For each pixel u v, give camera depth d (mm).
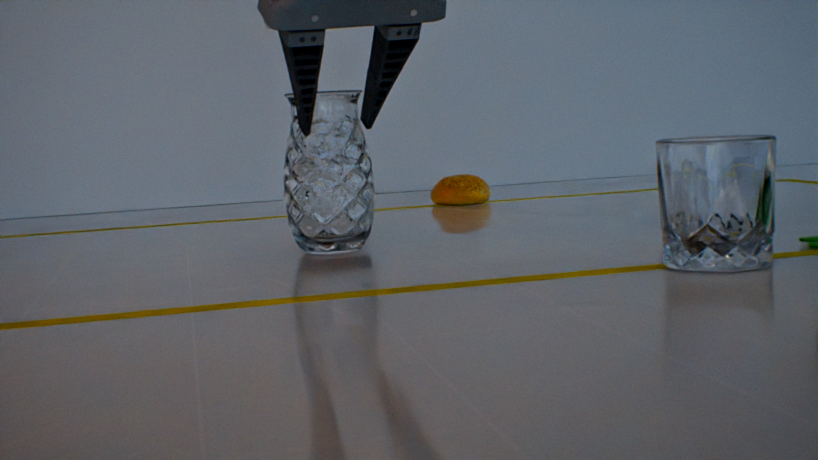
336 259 842
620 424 372
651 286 646
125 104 1426
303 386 447
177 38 1434
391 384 443
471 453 349
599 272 709
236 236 1049
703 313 557
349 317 596
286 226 1122
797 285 624
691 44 1620
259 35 1461
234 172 1471
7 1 1378
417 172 1534
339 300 653
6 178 1399
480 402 409
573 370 451
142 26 1422
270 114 1475
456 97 1538
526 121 1568
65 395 453
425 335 537
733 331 510
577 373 446
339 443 367
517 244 877
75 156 1417
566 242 874
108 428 399
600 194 1321
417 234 987
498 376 447
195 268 831
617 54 1592
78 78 1408
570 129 1586
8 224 1323
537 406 400
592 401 403
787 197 1160
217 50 1449
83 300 703
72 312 658
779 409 380
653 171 1626
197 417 408
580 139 1591
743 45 1642
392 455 351
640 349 483
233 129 1464
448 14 1523
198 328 586
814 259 719
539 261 774
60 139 1410
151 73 1431
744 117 1654
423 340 526
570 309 586
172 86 1439
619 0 1585
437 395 422
